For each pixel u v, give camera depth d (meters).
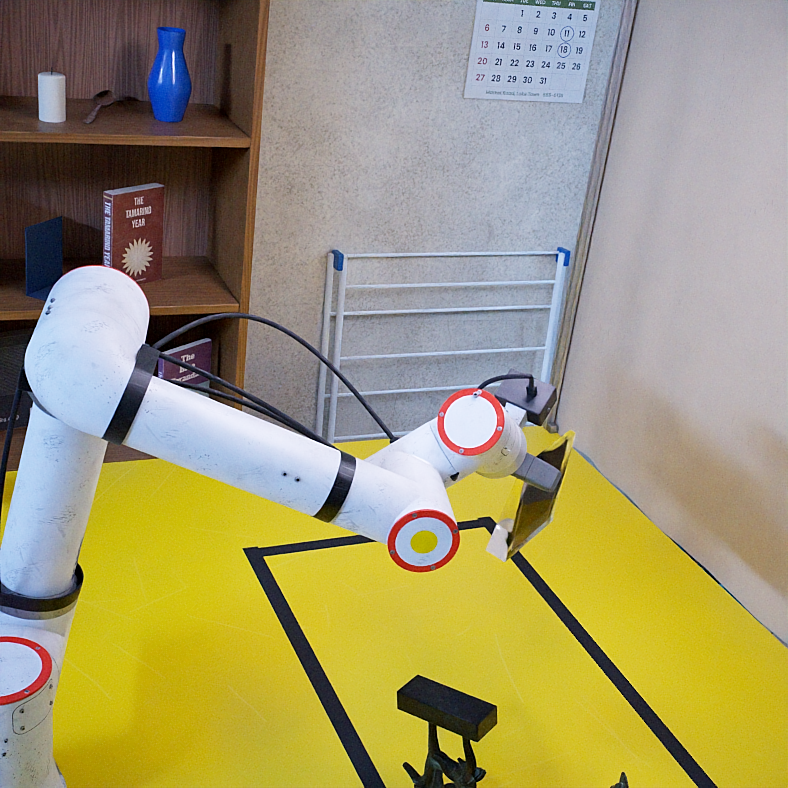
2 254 2.231
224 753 1.485
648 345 2.152
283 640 1.710
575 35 2.508
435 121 2.476
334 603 1.810
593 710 1.649
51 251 2.104
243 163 2.083
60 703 1.533
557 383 2.439
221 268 2.279
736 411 1.933
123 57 2.157
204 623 1.725
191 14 2.169
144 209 2.134
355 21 2.314
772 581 1.870
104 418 1.115
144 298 1.305
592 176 2.246
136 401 1.118
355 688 1.631
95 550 1.865
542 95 2.542
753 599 1.915
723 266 1.935
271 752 1.496
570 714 1.635
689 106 1.997
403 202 2.532
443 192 2.558
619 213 2.208
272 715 1.560
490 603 1.860
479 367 2.806
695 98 1.981
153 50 2.172
